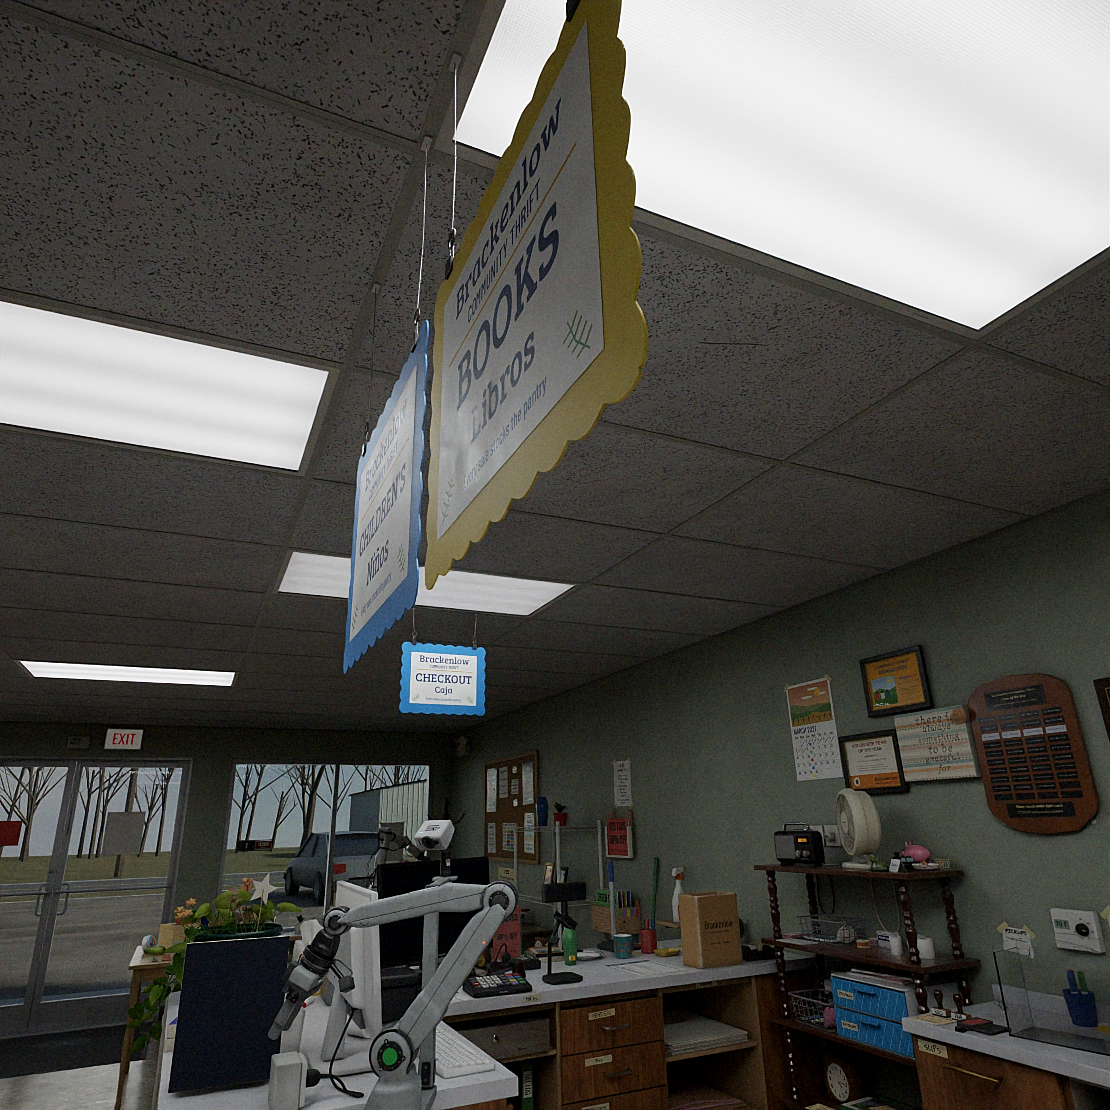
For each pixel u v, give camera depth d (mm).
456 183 1178
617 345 445
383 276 1368
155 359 1604
